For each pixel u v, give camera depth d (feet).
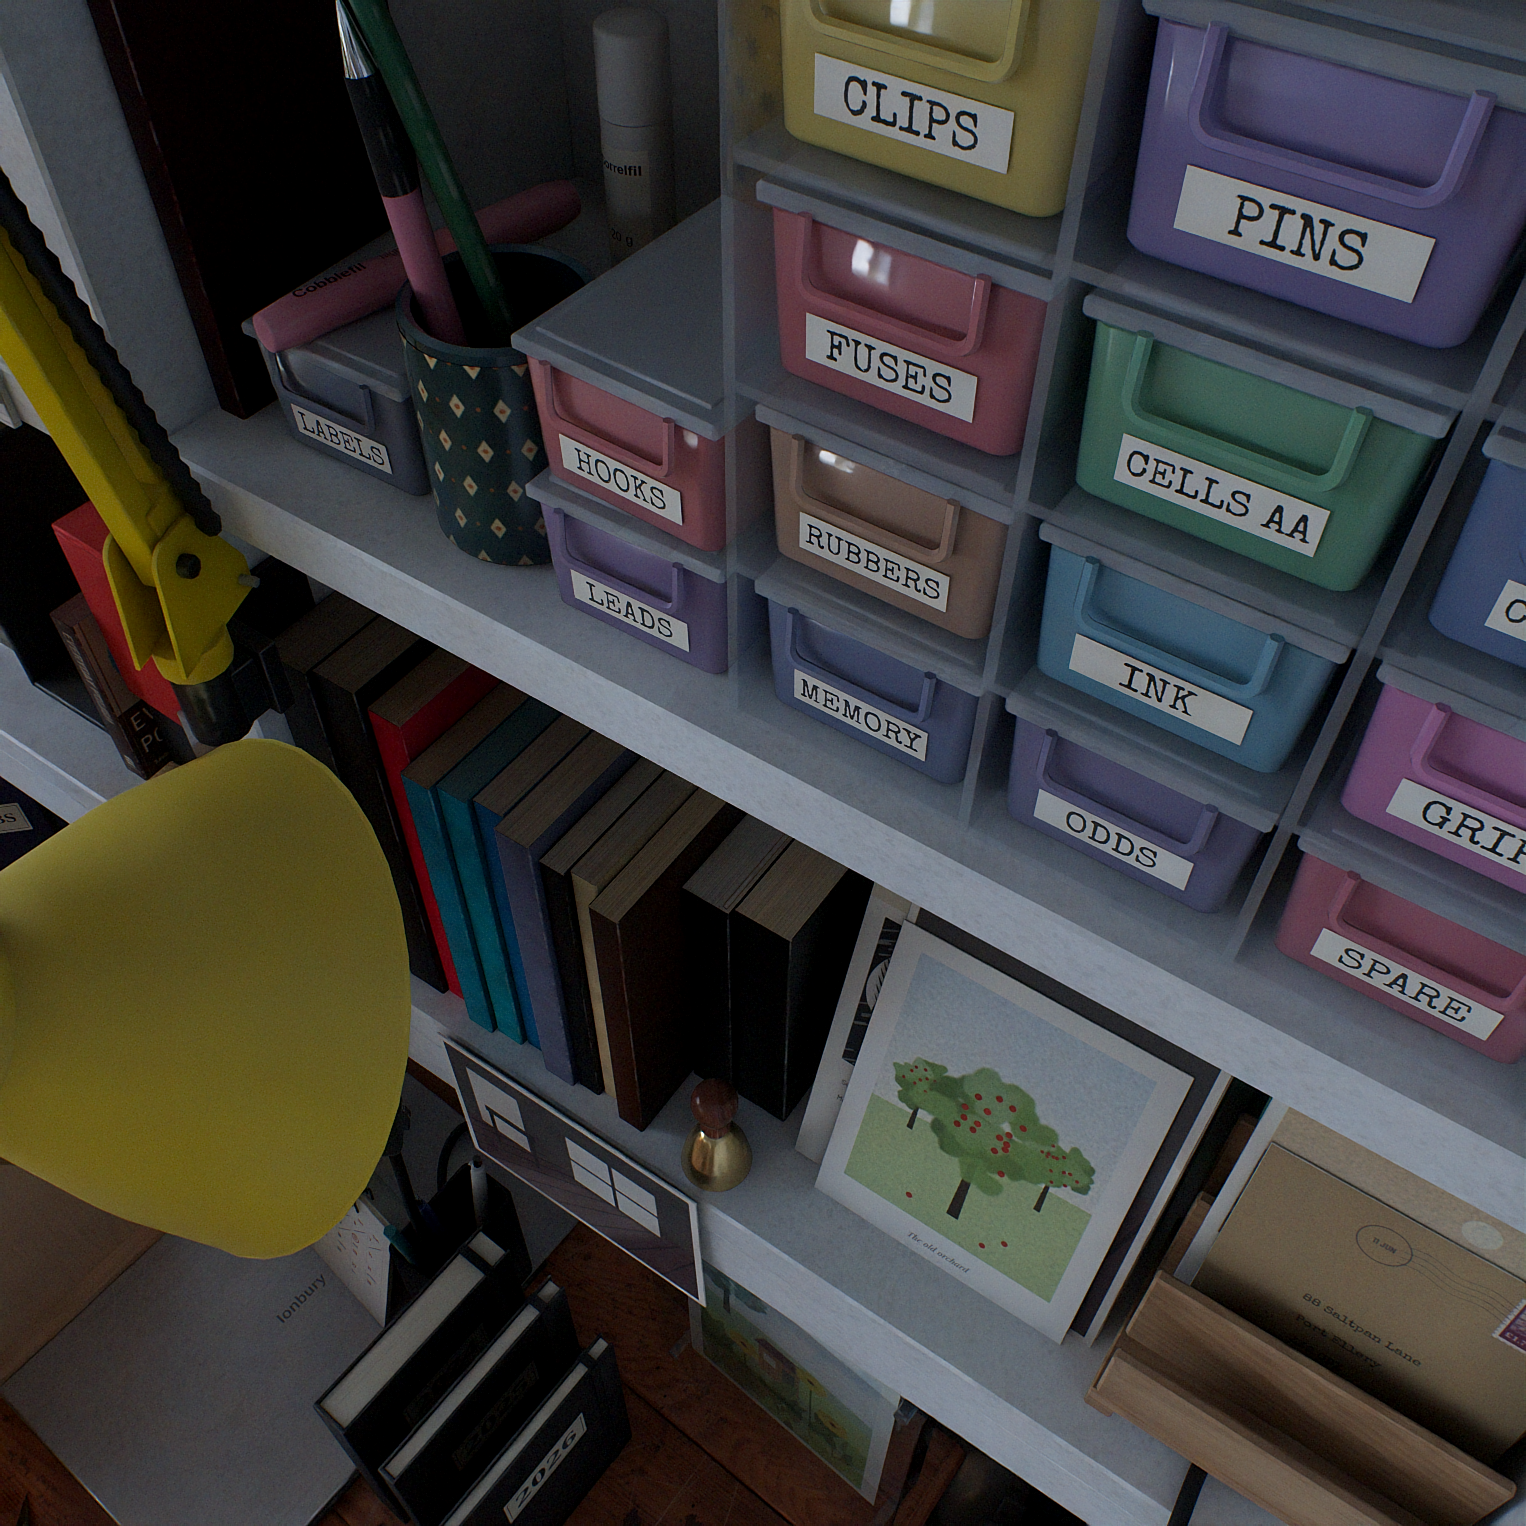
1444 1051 1.083
